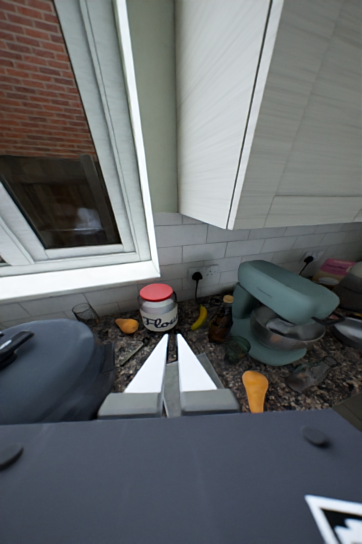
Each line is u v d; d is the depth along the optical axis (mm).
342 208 344
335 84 202
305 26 158
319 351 584
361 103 226
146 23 294
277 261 882
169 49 321
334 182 300
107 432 51
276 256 851
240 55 193
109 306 709
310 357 562
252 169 231
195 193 385
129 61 337
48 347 340
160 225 542
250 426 54
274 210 291
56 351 332
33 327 389
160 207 512
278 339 457
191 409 65
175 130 403
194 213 417
